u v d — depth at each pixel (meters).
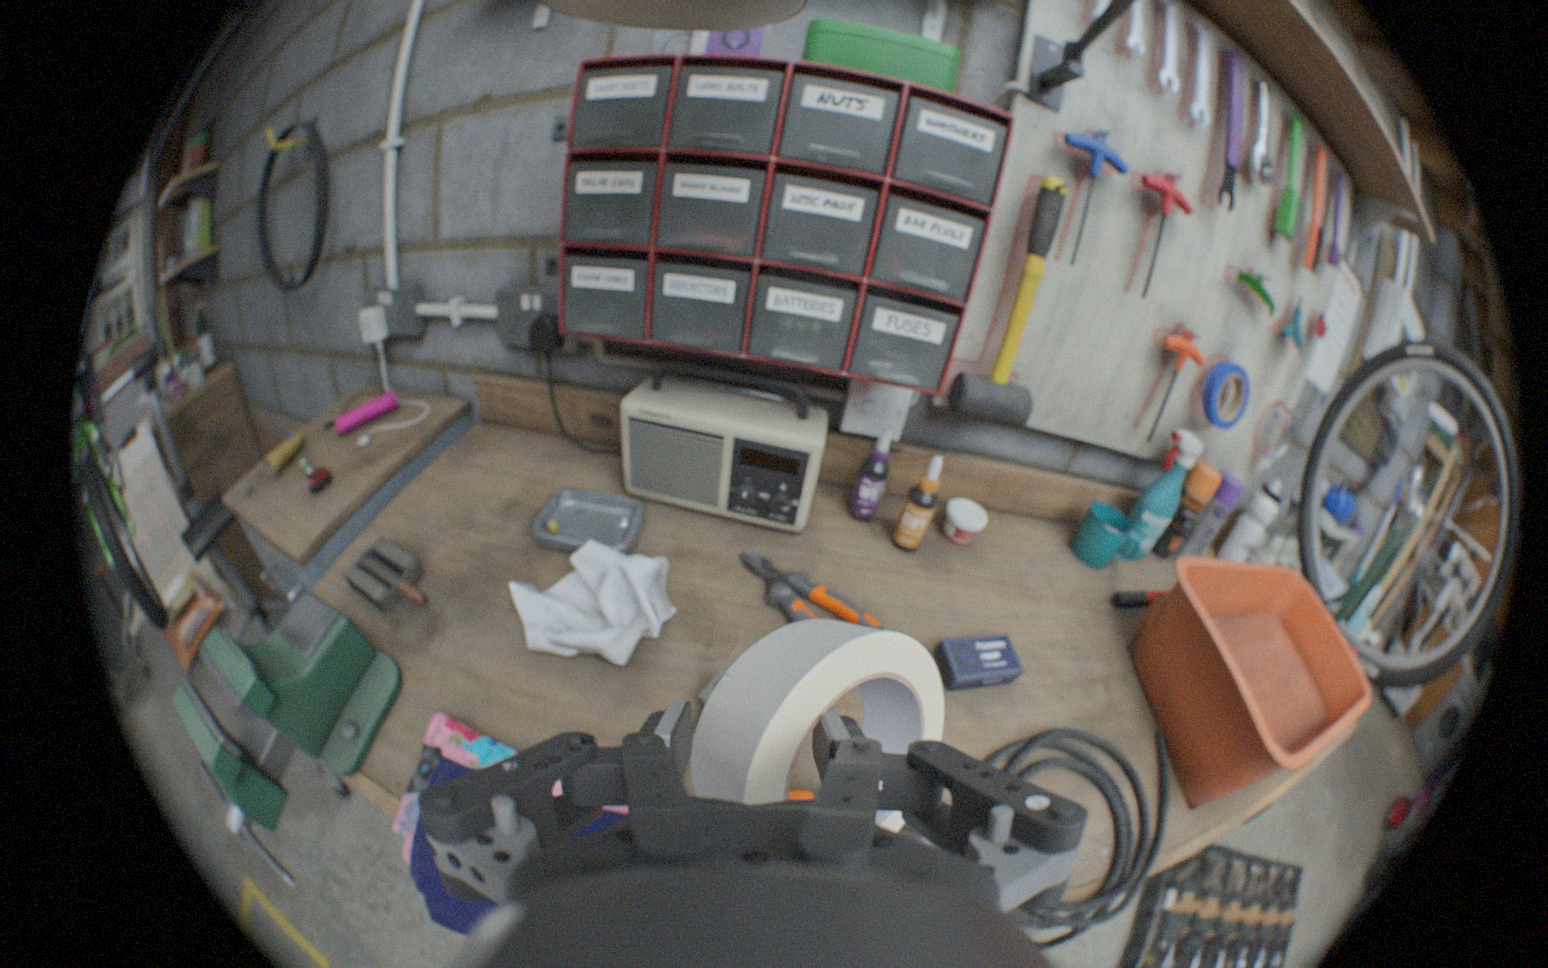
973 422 0.647
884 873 0.052
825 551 0.564
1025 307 0.461
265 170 0.289
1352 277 0.357
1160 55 0.277
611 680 0.360
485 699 0.302
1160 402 0.557
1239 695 0.251
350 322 0.579
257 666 0.131
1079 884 0.217
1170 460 0.551
